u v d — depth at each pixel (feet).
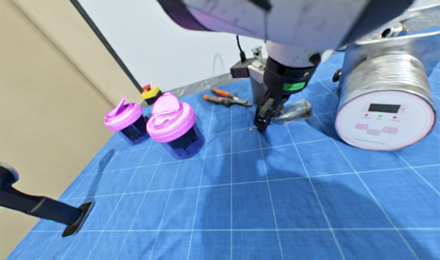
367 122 0.722
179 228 0.796
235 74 0.945
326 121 1.003
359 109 0.716
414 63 0.701
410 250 0.500
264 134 1.097
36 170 2.052
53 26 2.286
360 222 0.589
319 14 0.238
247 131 1.179
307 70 0.637
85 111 2.753
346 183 0.702
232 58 2.126
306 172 0.798
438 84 0.936
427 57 0.737
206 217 0.793
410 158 0.693
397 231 0.541
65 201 1.263
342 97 0.810
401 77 0.642
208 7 0.321
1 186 0.751
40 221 1.181
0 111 1.847
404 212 0.570
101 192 1.202
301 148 0.914
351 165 0.752
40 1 2.075
